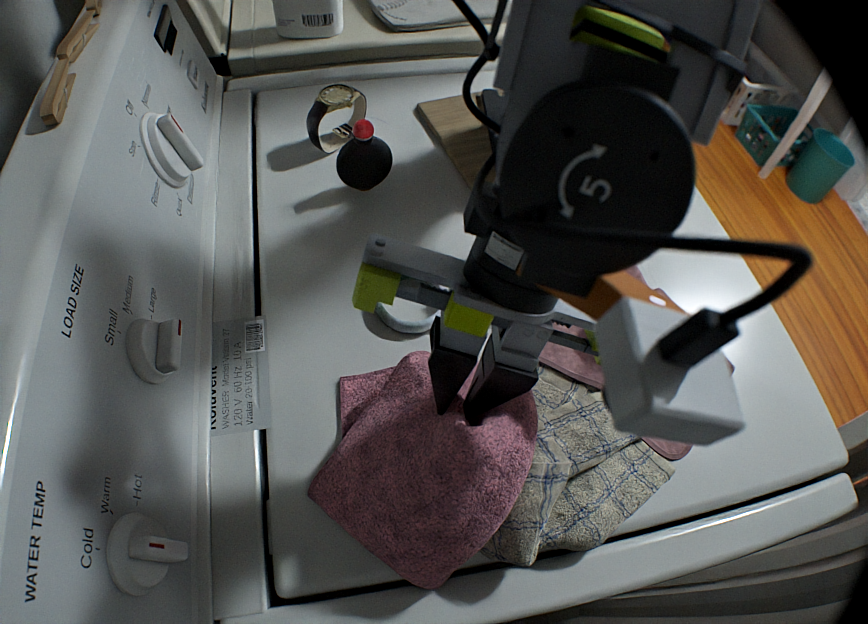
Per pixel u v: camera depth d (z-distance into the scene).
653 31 0.193
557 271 0.148
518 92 0.160
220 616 0.307
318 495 0.332
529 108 0.162
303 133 0.547
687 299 0.433
